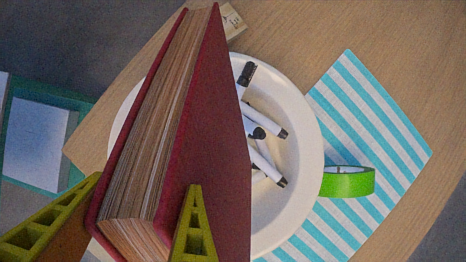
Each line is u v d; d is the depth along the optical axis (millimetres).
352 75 556
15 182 1128
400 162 563
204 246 85
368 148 558
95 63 1365
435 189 573
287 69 553
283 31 553
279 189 499
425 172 571
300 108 436
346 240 557
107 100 536
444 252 1475
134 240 106
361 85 557
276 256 549
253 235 436
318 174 432
